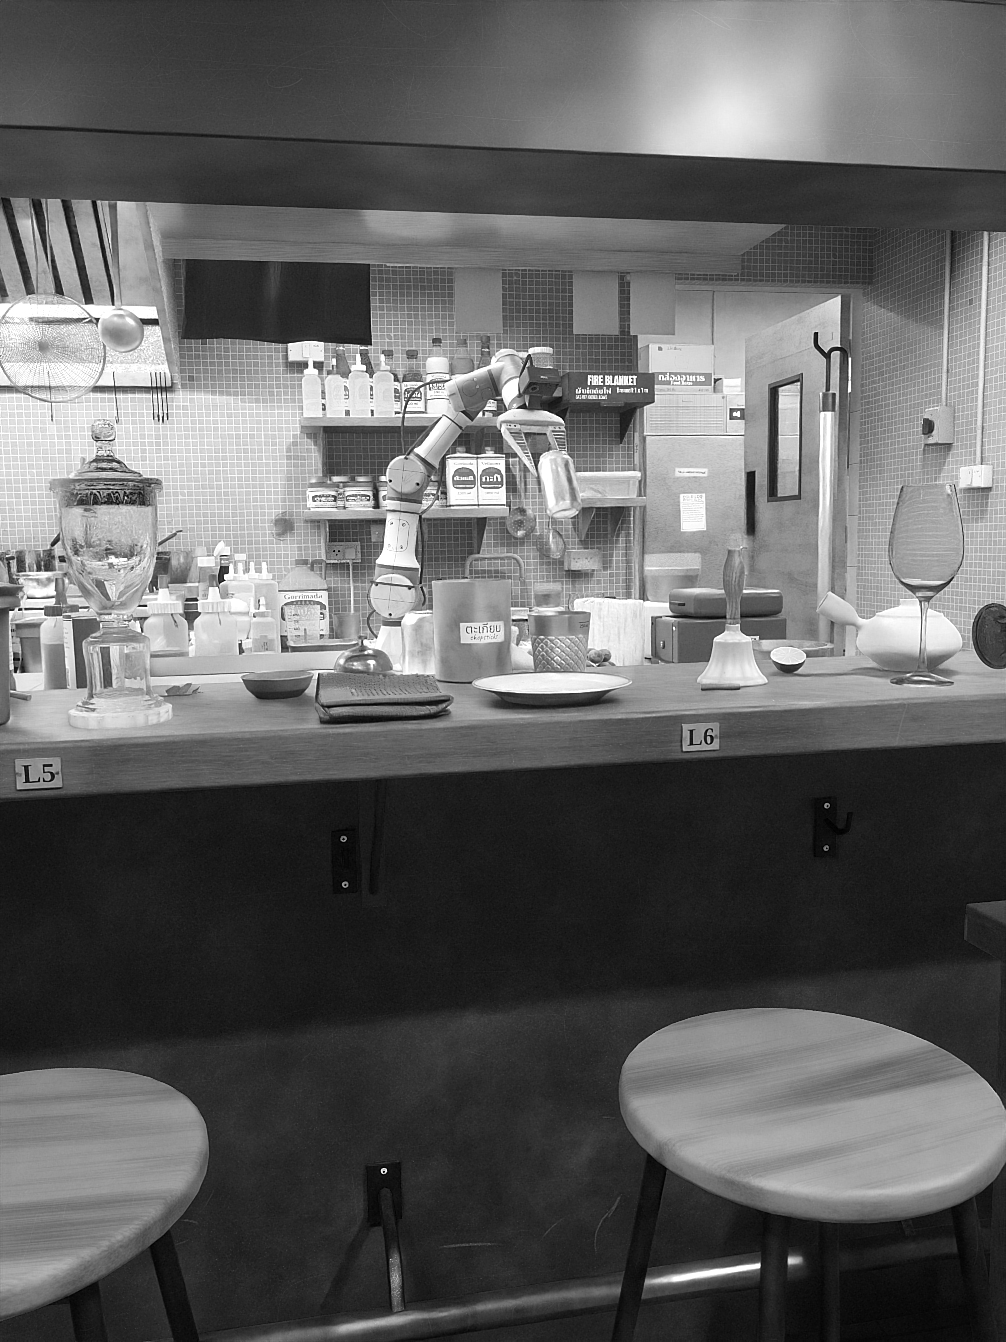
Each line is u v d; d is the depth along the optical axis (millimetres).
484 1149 1432
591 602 1891
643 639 1909
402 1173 1415
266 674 1303
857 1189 790
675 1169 849
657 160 1302
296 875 1343
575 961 1424
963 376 3563
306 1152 1387
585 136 1272
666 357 6278
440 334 3812
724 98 1297
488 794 1376
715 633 1788
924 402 3785
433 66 1232
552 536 3971
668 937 1445
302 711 1152
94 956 1309
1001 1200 1168
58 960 1302
